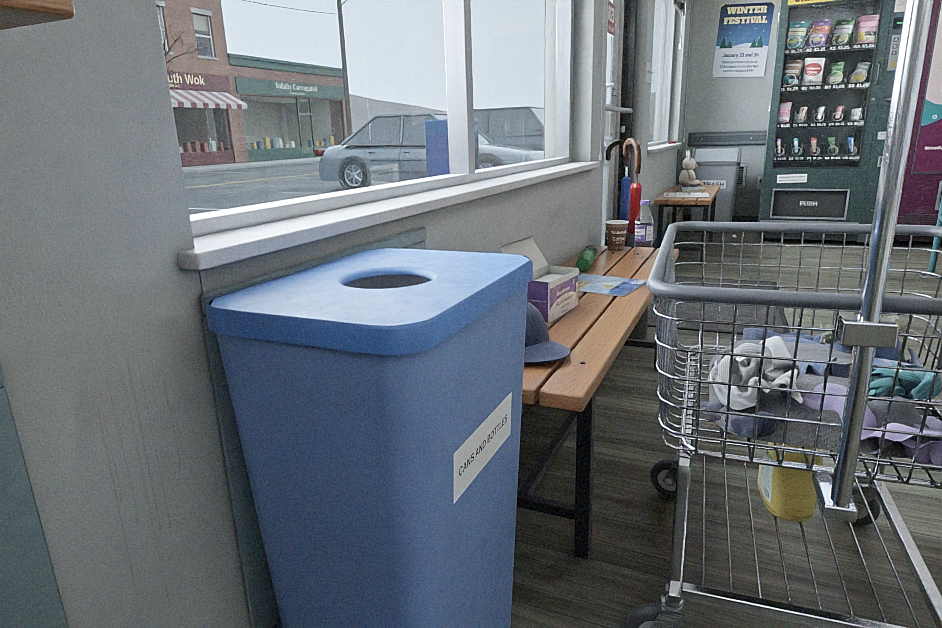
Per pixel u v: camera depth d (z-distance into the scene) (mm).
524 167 2109
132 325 712
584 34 2486
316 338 651
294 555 791
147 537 756
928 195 4410
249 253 822
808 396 1002
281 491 762
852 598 1220
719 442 998
